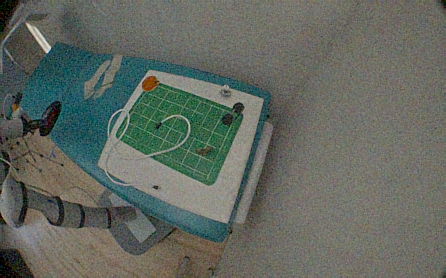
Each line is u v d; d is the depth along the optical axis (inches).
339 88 12.55
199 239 38.88
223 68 27.67
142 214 29.06
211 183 19.71
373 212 5.21
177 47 25.31
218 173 20.20
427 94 2.88
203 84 24.67
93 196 38.53
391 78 5.65
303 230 10.94
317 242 8.50
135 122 21.47
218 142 21.56
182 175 19.80
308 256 8.52
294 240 11.42
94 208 16.13
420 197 2.68
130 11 17.70
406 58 4.07
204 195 19.23
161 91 23.57
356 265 4.39
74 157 18.69
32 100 17.44
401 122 4.79
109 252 32.97
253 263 16.80
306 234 10.26
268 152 35.55
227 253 33.25
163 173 19.62
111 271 30.35
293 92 26.99
